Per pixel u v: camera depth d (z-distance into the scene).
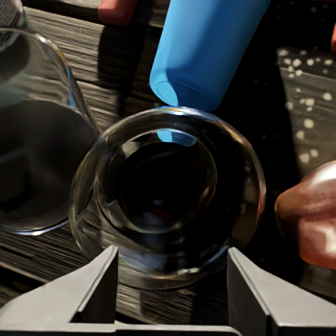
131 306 0.399
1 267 0.430
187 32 0.420
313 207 0.346
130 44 0.496
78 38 0.507
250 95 0.456
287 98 0.450
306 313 0.158
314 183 0.355
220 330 0.146
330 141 0.429
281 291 0.176
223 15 0.421
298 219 0.349
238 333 0.147
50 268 0.420
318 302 0.167
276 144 0.435
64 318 0.152
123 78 0.482
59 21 0.519
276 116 0.445
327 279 0.387
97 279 0.186
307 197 0.351
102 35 0.504
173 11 0.433
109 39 0.501
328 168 0.361
